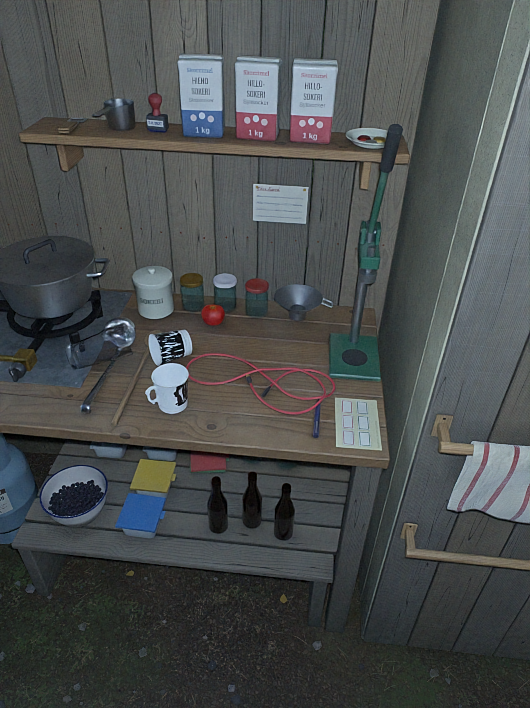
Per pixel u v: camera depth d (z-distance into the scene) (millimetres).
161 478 1746
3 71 1366
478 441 1117
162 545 1631
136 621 1752
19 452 1875
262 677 1631
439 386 1040
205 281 1680
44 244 1367
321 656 1680
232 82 1327
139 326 1549
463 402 1058
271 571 1573
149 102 1287
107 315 1585
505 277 887
